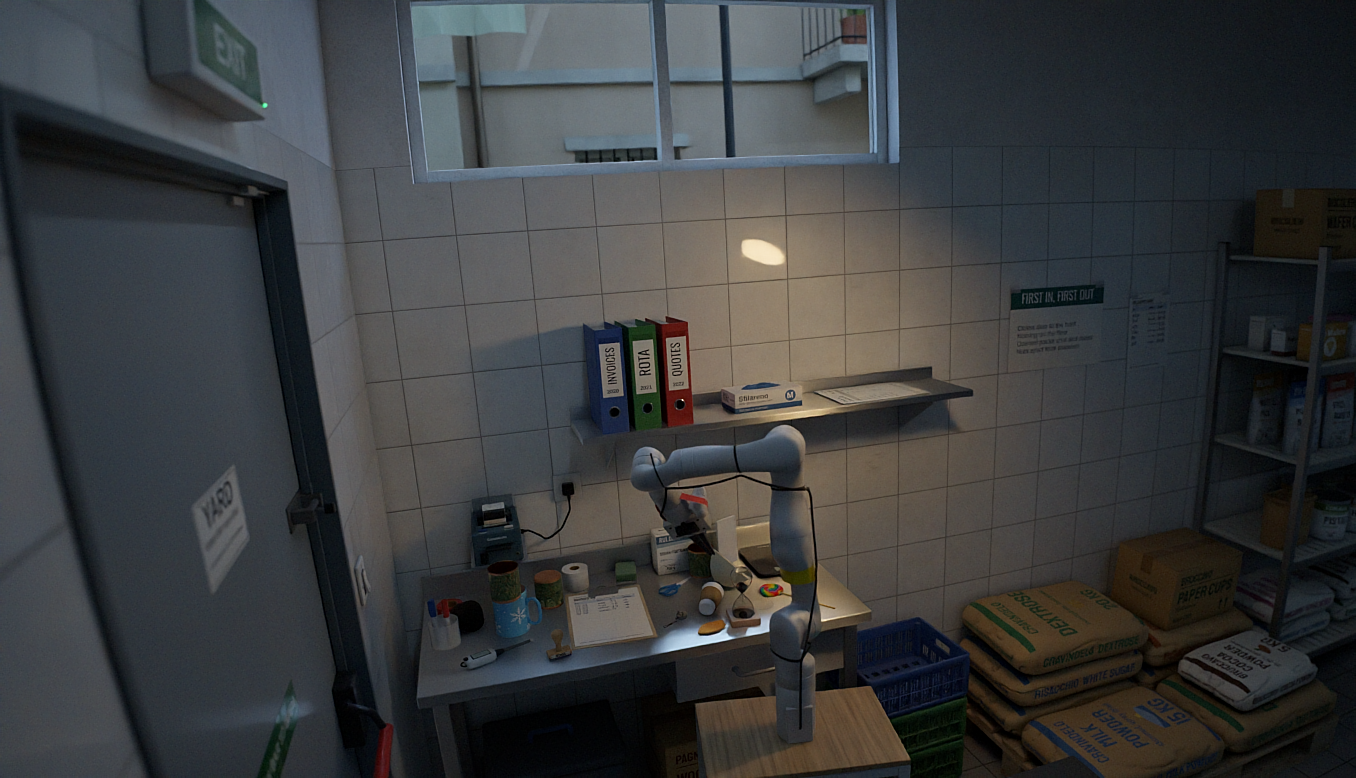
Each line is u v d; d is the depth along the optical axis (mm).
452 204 2139
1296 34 2794
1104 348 2830
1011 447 2809
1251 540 2962
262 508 1226
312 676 1387
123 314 784
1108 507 3001
